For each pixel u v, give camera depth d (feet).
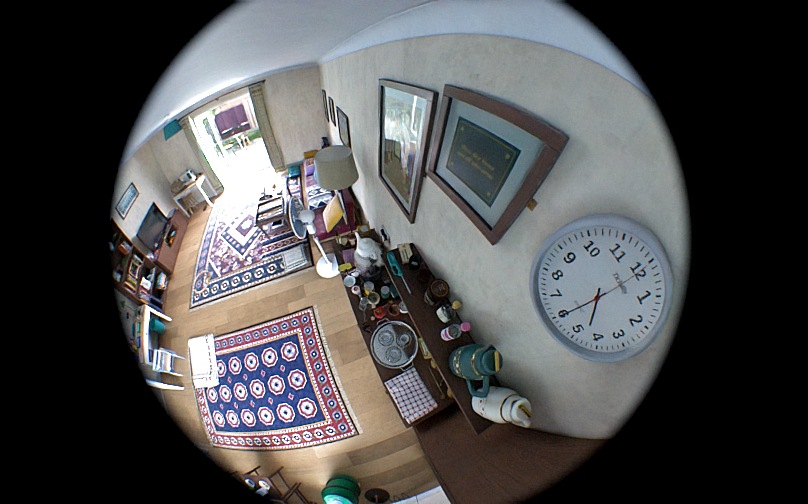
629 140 0.320
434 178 1.825
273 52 1.899
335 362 5.341
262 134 9.349
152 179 4.592
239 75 3.410
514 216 1.095
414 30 1.099
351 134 4.903
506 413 1.089
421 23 0.957
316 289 6.963
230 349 4.691
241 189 10.749
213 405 2.896
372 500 1.917
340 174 4.218
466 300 2.118
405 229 3.313
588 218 0.609
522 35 0.474
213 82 2.245
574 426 0.644
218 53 0.671
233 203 9.719
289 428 3.479
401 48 1.435
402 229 3.464
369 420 4.211
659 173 0.217
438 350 2.098
